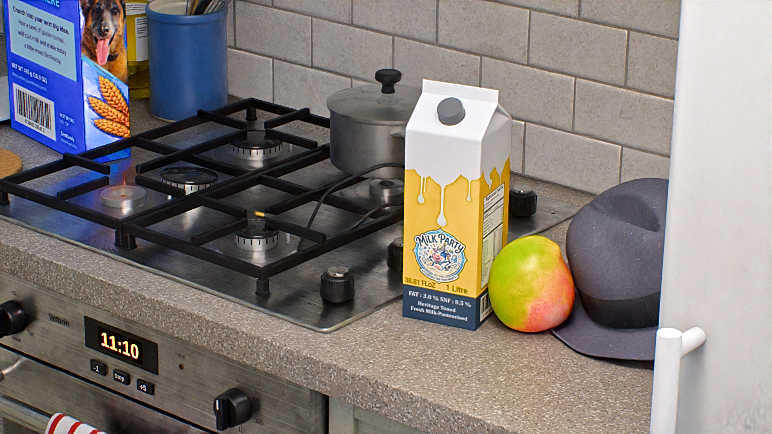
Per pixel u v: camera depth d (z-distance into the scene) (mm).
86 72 2536
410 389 1951
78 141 2580
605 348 2031
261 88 2837
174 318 2150
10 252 2312
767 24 1560
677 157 1650
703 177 1639
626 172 2456
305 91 2781
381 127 2375
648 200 2030
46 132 2648
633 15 2384
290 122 2774
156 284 2200
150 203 2426
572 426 1878
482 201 2044
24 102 2681
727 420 1692
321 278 2146
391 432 2046
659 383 1652
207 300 2159
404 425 2019
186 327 2141
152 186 2389
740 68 1587
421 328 2094
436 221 2065
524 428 1873
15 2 2637
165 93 2750
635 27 2387
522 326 2069
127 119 2598
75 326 2294
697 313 1681
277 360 2059
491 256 2098
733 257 1641
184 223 2368
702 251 1660
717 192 1634
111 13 2534
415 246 2087
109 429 2306
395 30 2640
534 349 2046
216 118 2646
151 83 2769
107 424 2306
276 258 2261
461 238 2058
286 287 2182
